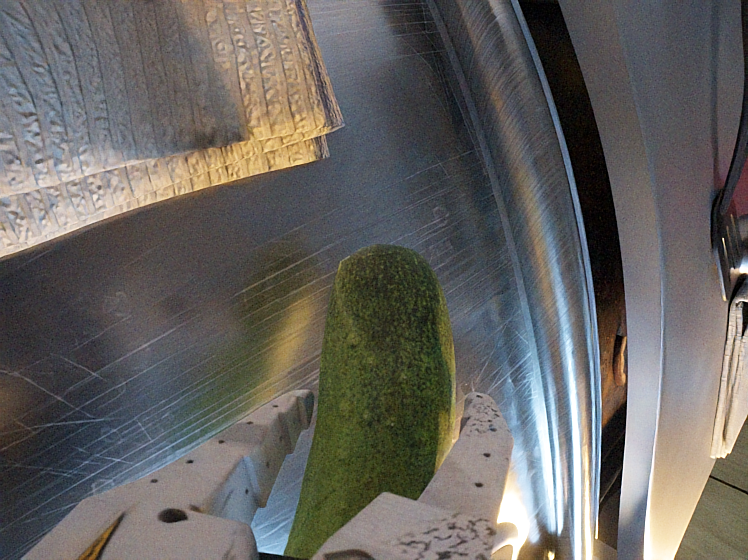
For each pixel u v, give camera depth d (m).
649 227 0.189
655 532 0.295
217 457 0.077
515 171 0.182
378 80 0.166
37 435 0.110
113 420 0.125
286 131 0.131
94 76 0.095
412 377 0.097
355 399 0.098
